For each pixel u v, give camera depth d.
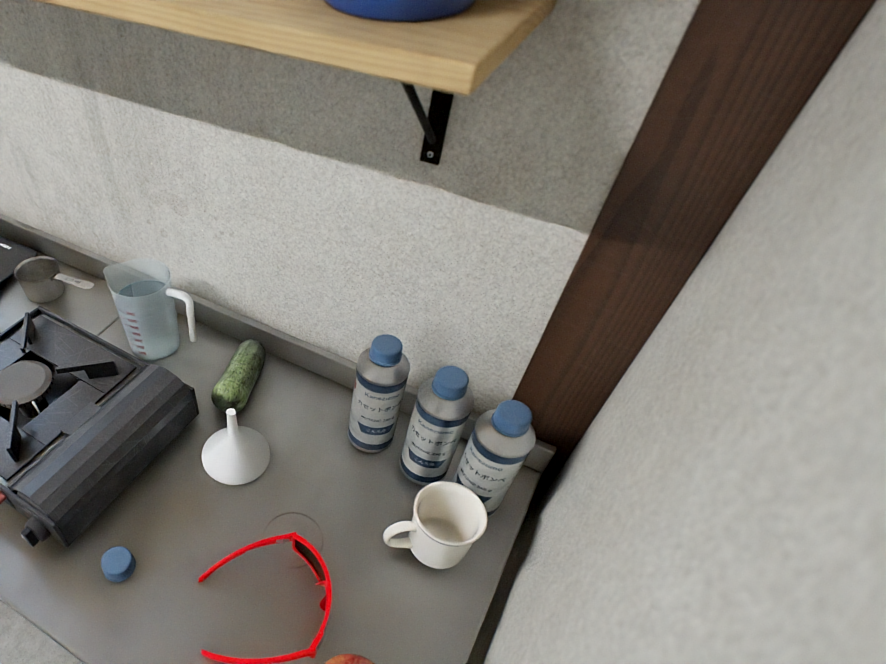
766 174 0.447
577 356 0.675
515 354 0.727
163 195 0.885
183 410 0.826
